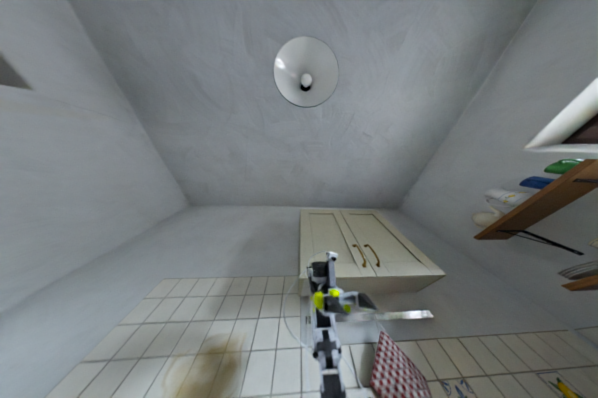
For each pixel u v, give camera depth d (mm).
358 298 335
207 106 951
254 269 793
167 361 449
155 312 571
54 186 657
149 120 985
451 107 1022
